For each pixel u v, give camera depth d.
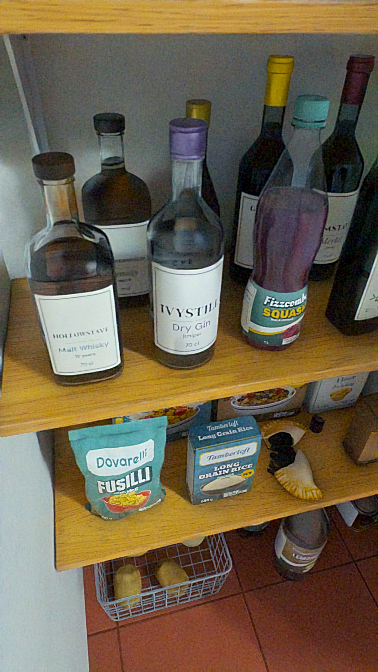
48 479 0.761
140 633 0.978
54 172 0.365
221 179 0.657
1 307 0.582
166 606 1.013
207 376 0.519
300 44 0.565
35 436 0.695
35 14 0.248
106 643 0.962
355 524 1.136
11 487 0.494
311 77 0.595
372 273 0.513
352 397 0.930
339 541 1.148
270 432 0.877
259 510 0.768
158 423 0.651
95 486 0.674
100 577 0.996
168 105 0.573
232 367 0.532
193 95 0.573
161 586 1.054
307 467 0.805
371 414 0.770
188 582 0.924
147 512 0.761
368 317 0.561
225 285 0.671
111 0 0.253
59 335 0.443
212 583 1.057
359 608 1.027
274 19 0.279
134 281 0.585
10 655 0.400
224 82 0.572
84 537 0.725
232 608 1.021
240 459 0.711
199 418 0.856
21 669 0.428
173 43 0.530
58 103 0.540
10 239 0.635
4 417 0.465
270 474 0.824
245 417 0.714
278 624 0.998
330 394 0.904
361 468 0.839
